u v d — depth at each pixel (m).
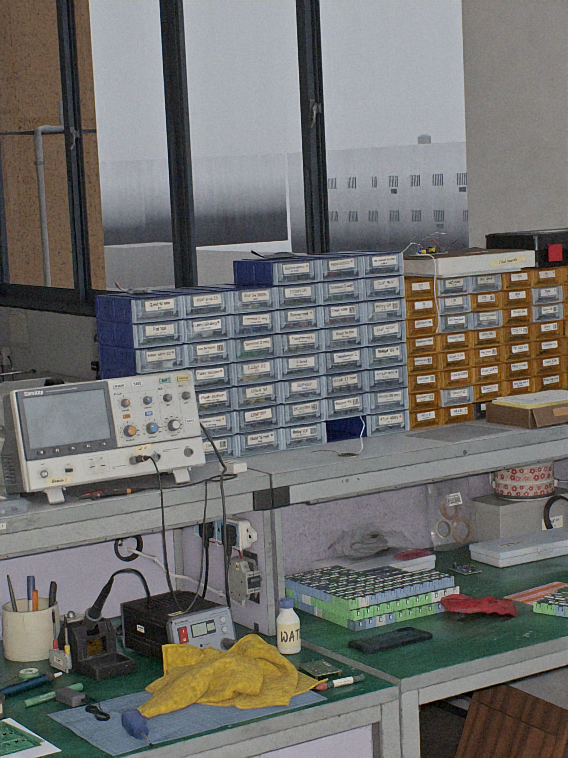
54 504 3.002
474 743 3.917
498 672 3.032
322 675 2.976
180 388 3.150
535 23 4.258
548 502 3.918
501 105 4.410
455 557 3.785
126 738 2.684
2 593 3.299
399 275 3.616
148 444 3.099
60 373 7.385
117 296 3.329
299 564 3.696
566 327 3.877
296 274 3.444
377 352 3.580
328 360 3.517
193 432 3.153
